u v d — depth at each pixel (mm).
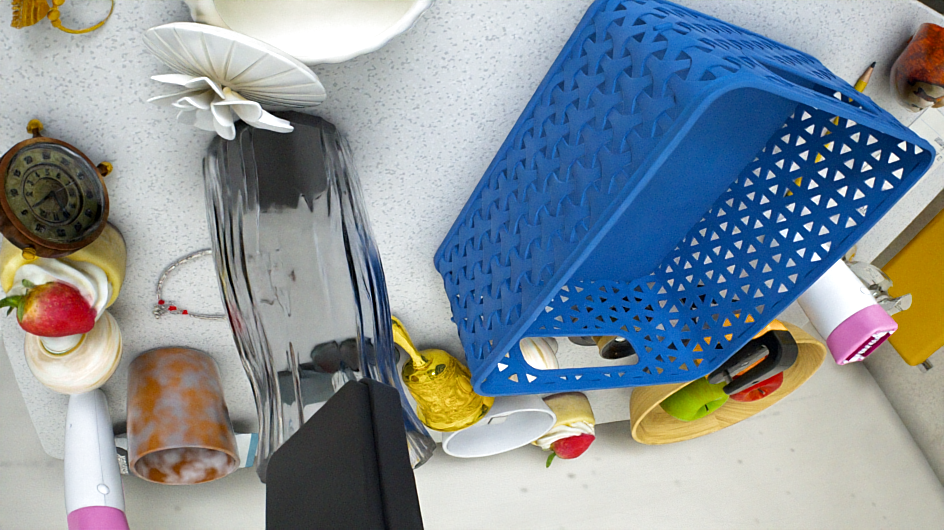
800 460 952
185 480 479
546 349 564
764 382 710
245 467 684
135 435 433
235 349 513
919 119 513
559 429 723
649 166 300
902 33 421
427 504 724
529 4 337
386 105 368
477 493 755
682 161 469
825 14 390
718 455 911
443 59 353
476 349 425
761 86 273
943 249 882
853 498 925
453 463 776
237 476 672
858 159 413
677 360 533
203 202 385
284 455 115
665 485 845
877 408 1108
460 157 417
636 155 309
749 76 272
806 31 400
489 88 378
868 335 488
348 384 110
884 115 355
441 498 736
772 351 544
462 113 389
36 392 483
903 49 436
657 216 514
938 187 624
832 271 528
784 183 465
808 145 446
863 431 1049
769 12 379
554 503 776
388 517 85
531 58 368
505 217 409
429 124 389
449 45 346
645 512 803
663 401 719
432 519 712
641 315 554
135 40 286
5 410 616
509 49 359
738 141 467
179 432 432
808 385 1090
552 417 668
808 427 1013
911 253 928
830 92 426
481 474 776
